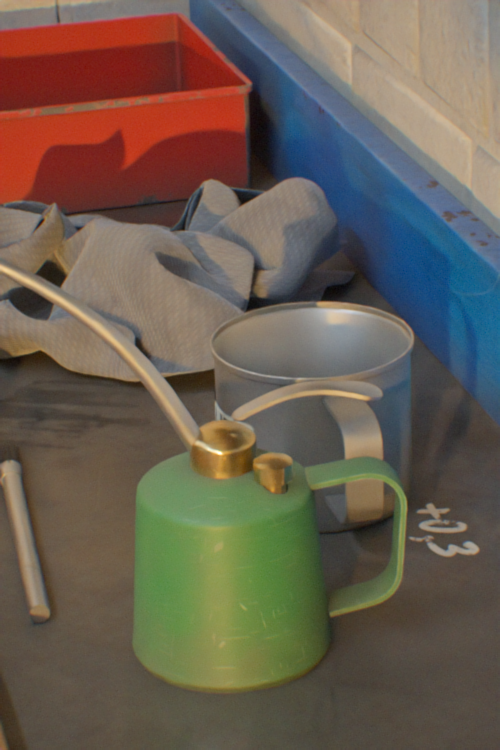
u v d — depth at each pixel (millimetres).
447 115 1193
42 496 1030
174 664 868
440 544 971
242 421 977
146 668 882
